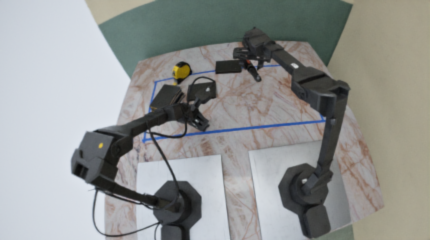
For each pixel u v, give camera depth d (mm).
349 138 680
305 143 658
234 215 553
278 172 607
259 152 646
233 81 847
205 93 555
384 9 475
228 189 598
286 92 807
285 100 782
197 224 524
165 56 1000
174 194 497
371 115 885
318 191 489
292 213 534
